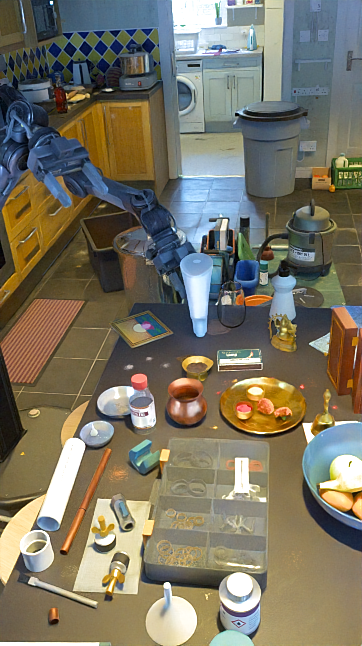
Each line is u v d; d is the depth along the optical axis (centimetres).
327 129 524.4
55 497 106.5
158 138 515.5
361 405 125.9
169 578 94.3
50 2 434.8
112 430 124.9
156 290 325.5
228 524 103.8
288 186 507.9
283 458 117.2
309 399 132.4
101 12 502.8
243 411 127.9
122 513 104.3
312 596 91.5
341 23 477.2
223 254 356.6
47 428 227.0
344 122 527.8
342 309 129.8
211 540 98.9
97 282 388.6
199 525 101.8
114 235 415.2
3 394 209.7
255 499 107.4
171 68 522.8
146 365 147.6
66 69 531.9
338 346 128.8
